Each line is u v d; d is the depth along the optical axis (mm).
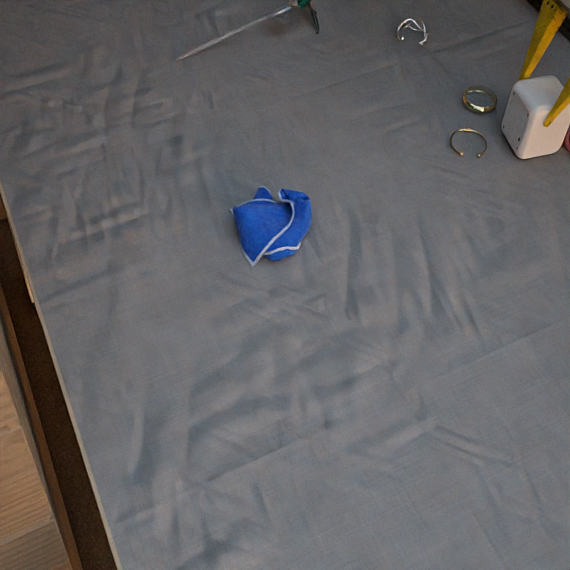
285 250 1052
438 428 918
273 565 823
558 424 921
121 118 1237
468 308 1020
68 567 978
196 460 893
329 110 1250
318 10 1410
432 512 857
